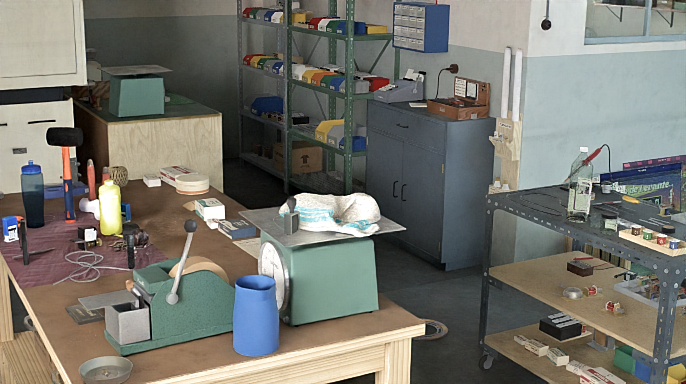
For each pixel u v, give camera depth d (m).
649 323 3.296
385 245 5.623
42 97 4.486
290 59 6.536
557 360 3.658
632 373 3.594
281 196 6.707
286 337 2.234
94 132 4.982
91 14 7.049
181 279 2.139
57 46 4.454
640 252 3.062
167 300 2.117
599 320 3.320
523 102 4.867
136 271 2.181
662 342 3.001
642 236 3.201
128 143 4.770
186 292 2.155
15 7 4.314
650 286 3.587
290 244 2.163
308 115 7.197
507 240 5.127
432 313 4.574
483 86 5.074
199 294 2.175
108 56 7.192
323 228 2.243
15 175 4.502
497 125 5.000
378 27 5.922
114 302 2.094
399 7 5.528
